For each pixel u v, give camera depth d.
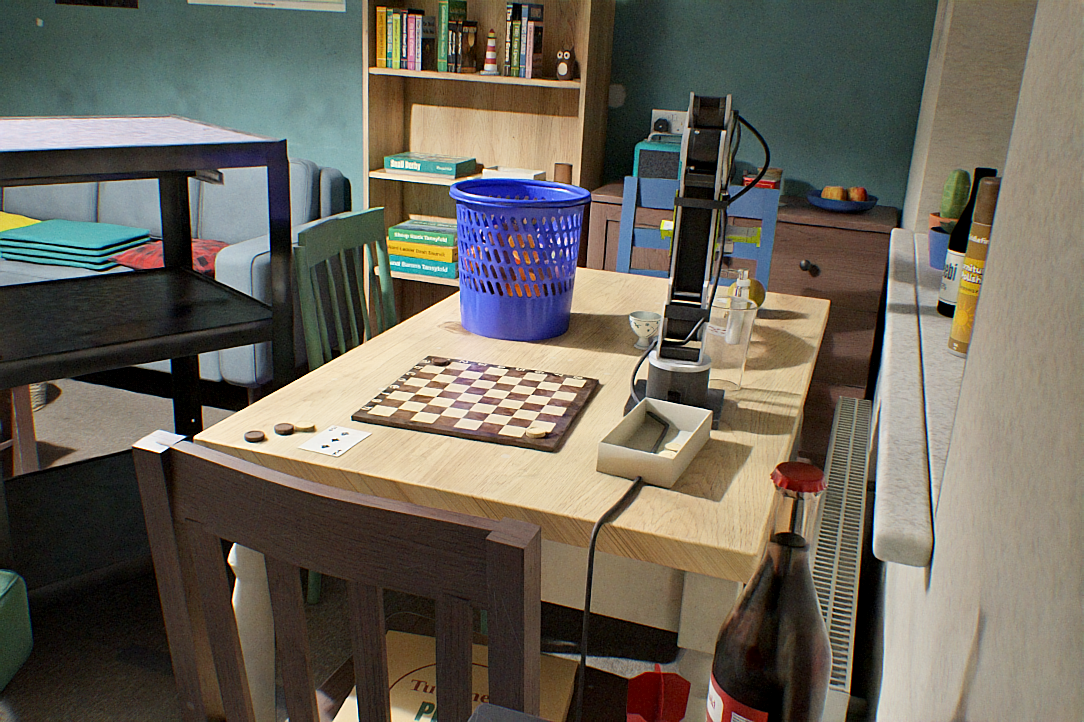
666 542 1.138
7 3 4.149
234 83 3.903
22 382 1.827
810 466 0.569
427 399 1.485
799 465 0.569
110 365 1.931
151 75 4.018
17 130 2.014
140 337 1.998
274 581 0.914
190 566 0.977
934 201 2.032
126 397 3.466
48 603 1.976
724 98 1.462
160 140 1.984
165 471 0.921
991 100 1.945
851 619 1.226
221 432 1.347
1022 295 0.541
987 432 0.589
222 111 3.957
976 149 1.979
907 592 0.935
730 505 1.219
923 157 2.215
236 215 3.694
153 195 3.802
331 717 1.263
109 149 1.824
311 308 2.083
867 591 1.649
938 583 0.709
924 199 2.037
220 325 2.076
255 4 3.774
